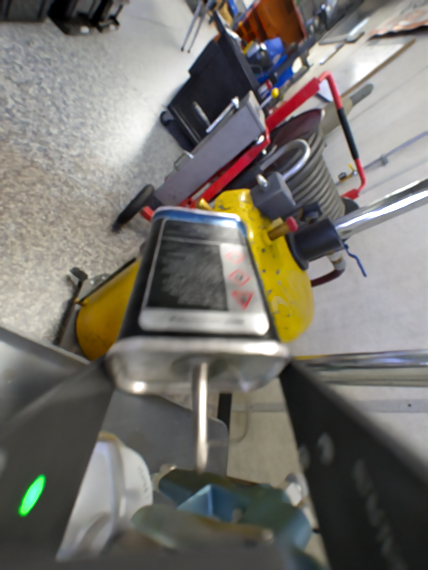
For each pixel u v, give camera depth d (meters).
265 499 0.120
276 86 3.046
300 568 0.085
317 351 0.938
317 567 0.081
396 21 2.636
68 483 0.061
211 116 1.642
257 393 1.007
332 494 0.057
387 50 2.300
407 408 0.653
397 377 0.158
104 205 1.010
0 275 0.628
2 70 0.863
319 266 1.213
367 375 0.169
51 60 1.084
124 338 0.074
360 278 1.007
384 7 3.576
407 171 1.200
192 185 1.026
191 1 5.434
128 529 0.106
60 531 0.058
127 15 2.029
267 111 1.558
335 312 0.989
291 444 0.798
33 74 0.970
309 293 0.406
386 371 0.160
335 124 1.923
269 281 0.295
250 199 0.356
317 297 1.101
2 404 0.206
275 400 0.932
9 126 0.804
